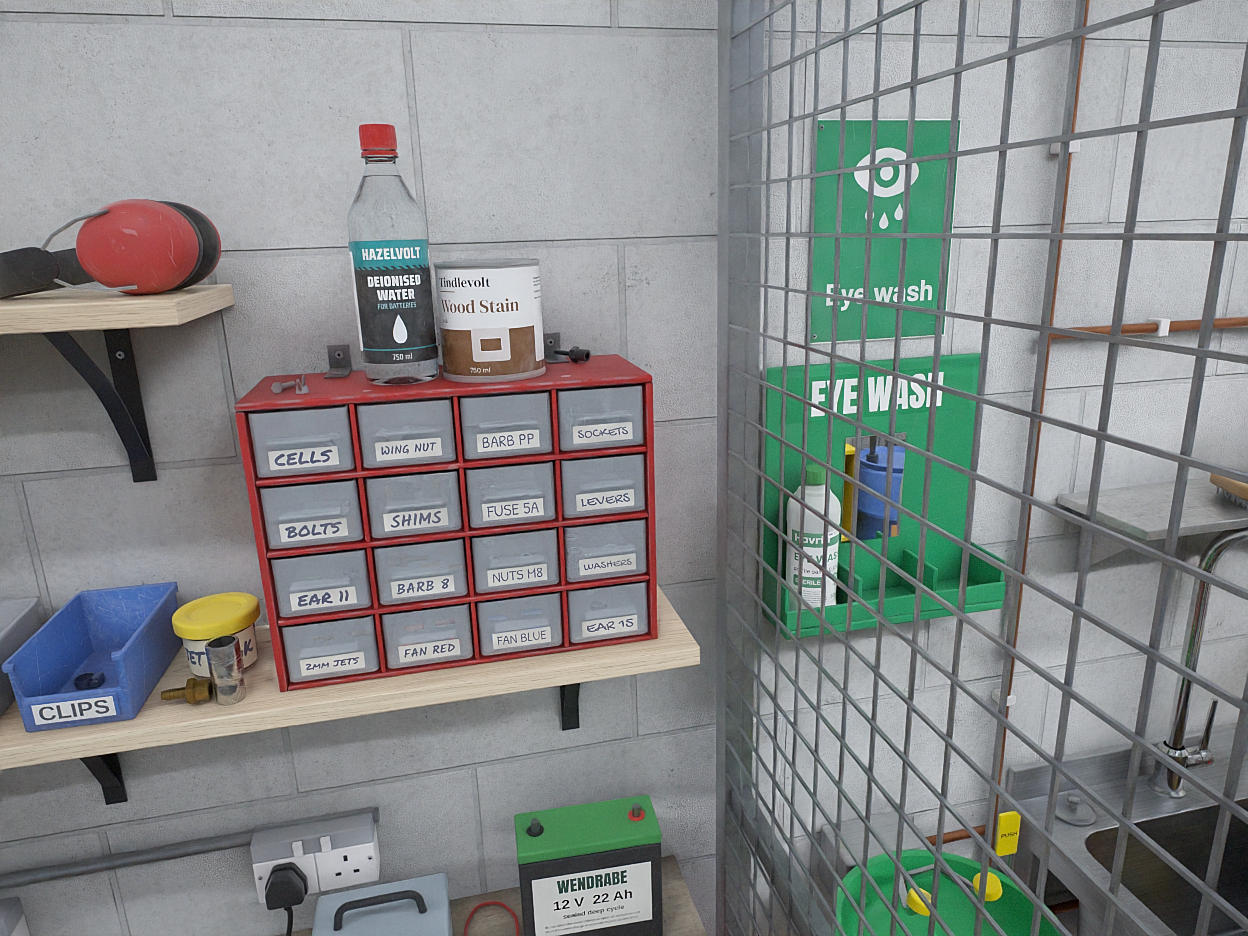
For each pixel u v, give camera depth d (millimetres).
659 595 1031
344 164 877
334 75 854
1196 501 1162
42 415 873
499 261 801
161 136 832
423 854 1120
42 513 898
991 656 1262
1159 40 378
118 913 1039
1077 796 1304
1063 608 1270
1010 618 513
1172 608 1324
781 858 988
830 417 725
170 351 885
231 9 818
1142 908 1123
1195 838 1325
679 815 1203
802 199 1005
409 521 820
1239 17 1078
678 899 1134
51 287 786
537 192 931
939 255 1063
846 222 1021
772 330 1040
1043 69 1034
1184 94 1089
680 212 974
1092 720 1347
